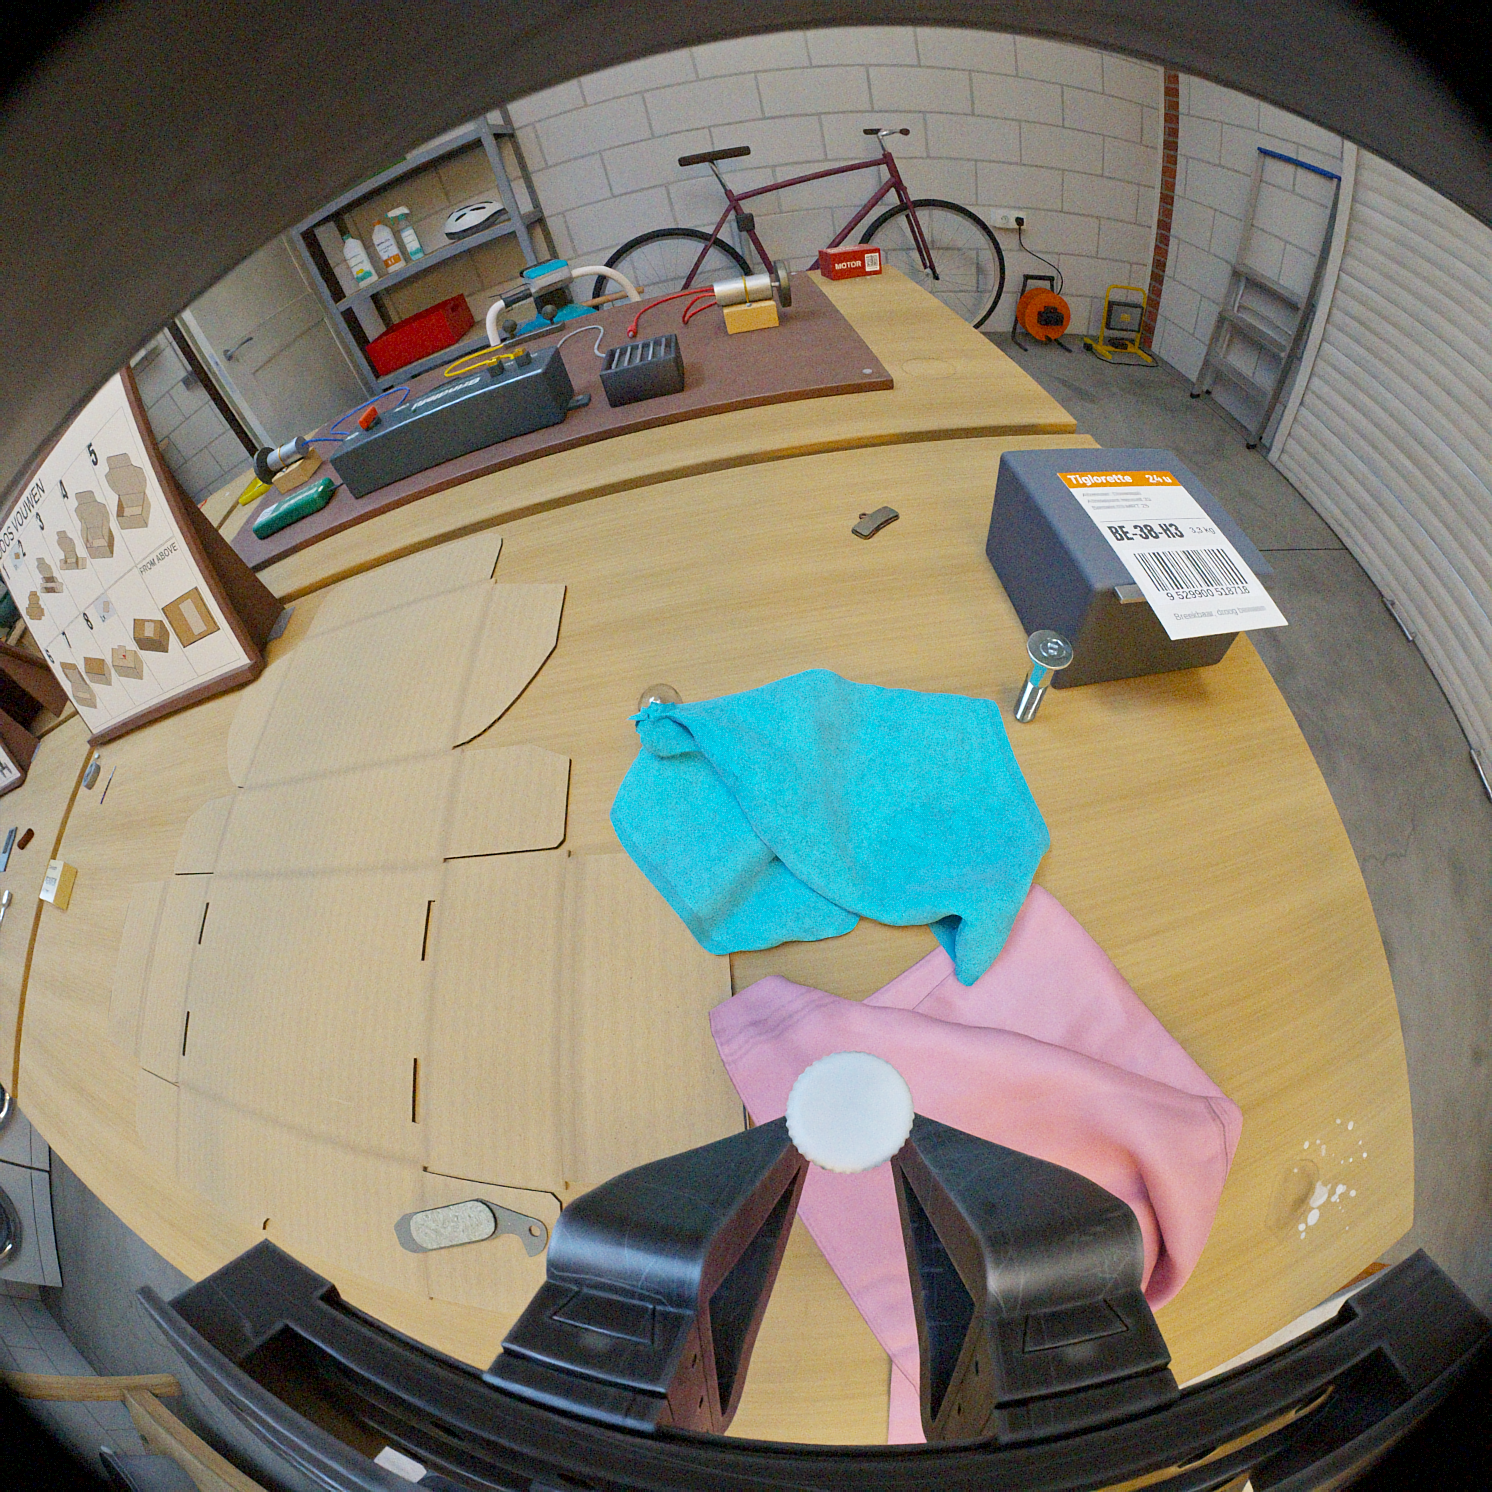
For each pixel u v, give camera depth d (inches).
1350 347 33.43
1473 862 23.76
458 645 14.23
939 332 20.60
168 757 15.48
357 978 9.65
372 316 75.11
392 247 60.39
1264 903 7.26
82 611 13.56
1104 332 84.07
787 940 8.77
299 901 10.87
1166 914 7.76
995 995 7.67
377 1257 6.44
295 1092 8.38
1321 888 6.97
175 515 12.13
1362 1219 3.23
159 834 13.41
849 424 16.84
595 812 10.92
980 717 10.13
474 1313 5.96
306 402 67.56
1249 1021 6.34
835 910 8.89
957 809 9.47
